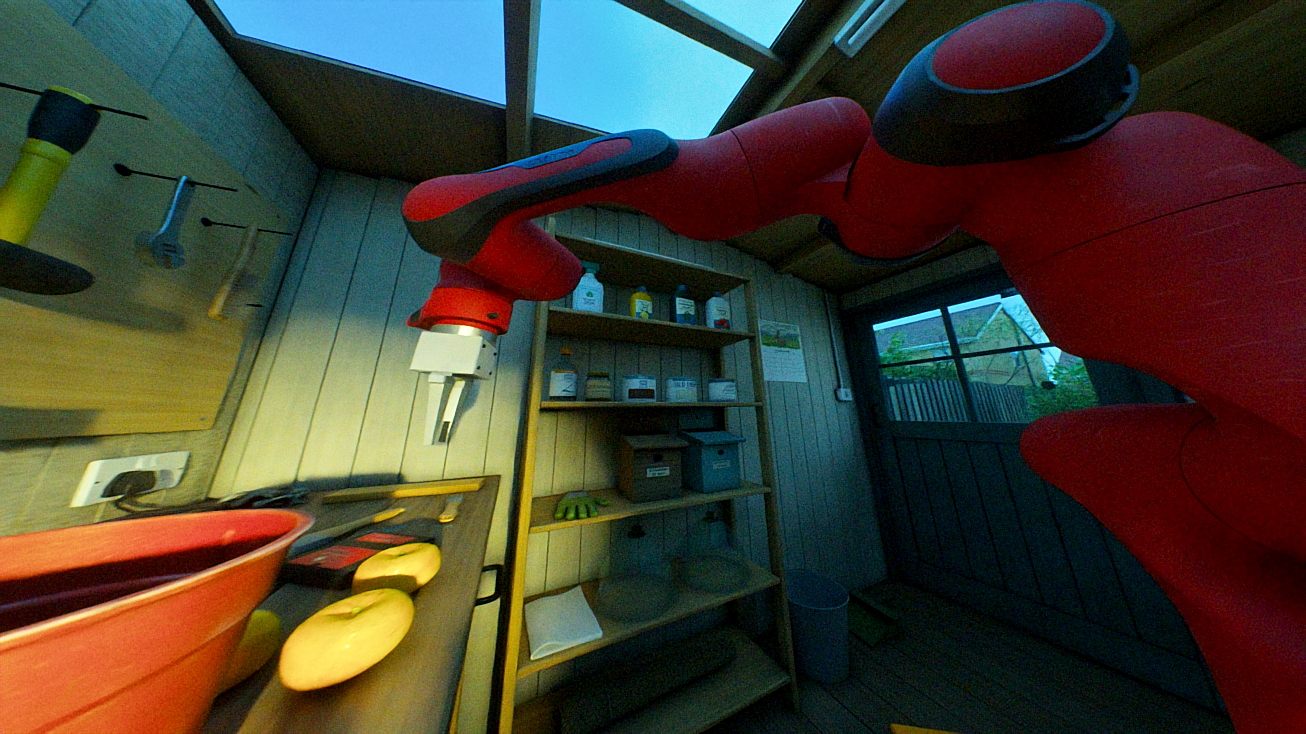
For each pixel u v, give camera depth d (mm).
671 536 1068
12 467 388
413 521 500
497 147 910
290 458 712
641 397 919
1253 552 162
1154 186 165
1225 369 146
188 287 554
